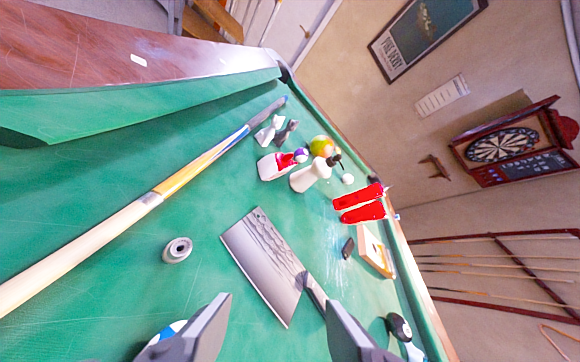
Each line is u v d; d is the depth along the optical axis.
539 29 1.388
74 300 0.156
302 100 0.916
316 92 2.016
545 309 1.529
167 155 0.263
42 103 0.175
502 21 1.388
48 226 0.165
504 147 1.867
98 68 0.224
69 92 0.191
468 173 2.088
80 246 0.157
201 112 0.358
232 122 0.414
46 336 0.144
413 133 2.029
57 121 0.174
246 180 0.351
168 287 0.193
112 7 1.246
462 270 1.928
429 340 0.509
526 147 1.828
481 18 1.394
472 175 2.119
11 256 0.150
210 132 0.347
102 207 0.190
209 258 0.233
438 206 2.513
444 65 1.588
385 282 0.560
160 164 0.249
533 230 1.798
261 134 0.427
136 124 0.256
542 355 1.440
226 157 0.344
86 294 0.160
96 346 0.153
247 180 0.353
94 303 0.160
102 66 0.228
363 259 0.535
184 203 0.245
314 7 1.616
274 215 0.357
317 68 1.851
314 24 1.687
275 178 0.424
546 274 1.619
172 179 0.231
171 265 0.203
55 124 0.172
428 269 2.125
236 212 0.296
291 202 0.421
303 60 1.840
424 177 2.384
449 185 2.367
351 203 0.519
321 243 0.424
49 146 0.190
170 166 0.257
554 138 1.731
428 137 2.017
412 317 0.567
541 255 1.692
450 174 2.256
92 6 1.145
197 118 0.342
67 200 0.178
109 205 0.194
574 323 1.434
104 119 0.199
